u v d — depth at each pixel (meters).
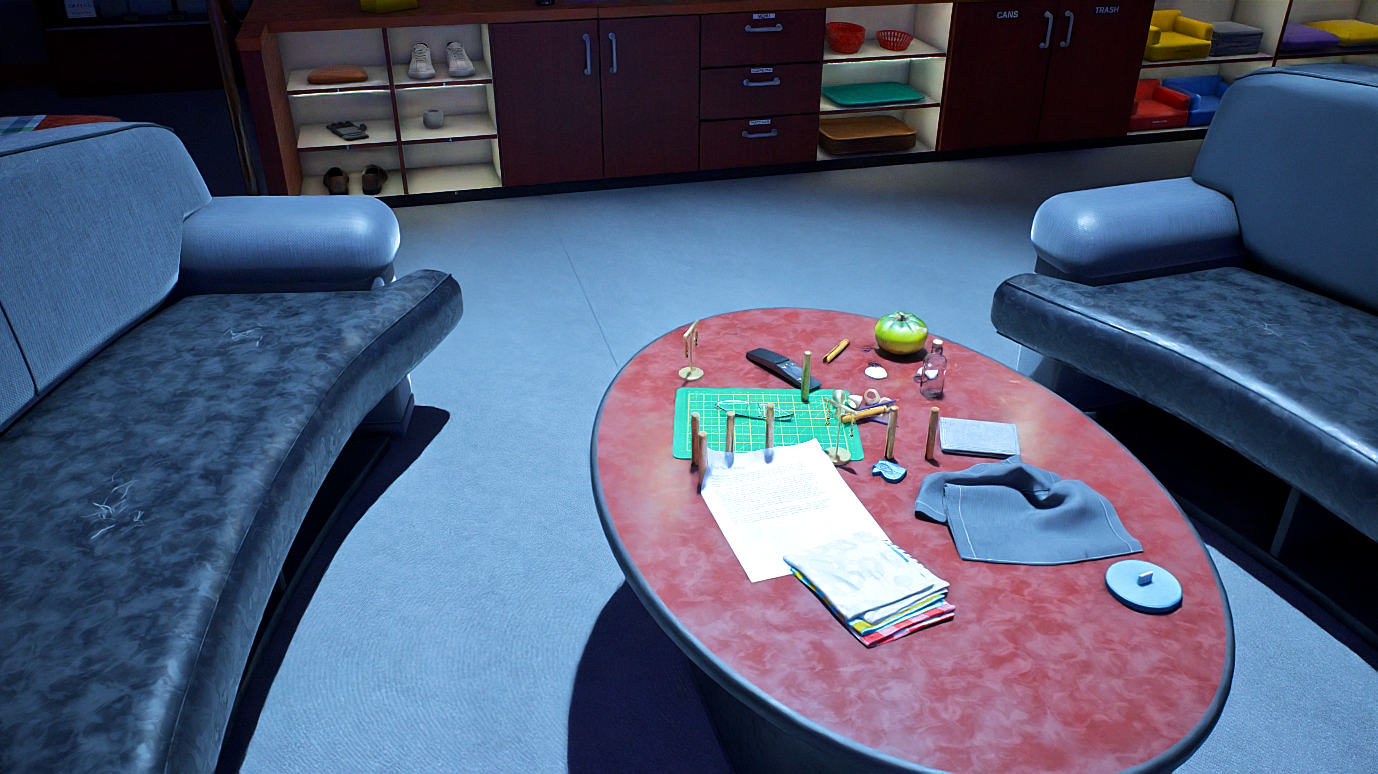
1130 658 1.270
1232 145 2.499
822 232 3.916
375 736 1.828
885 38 4.604
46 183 1.964
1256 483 2.448
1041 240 2.546
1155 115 4.902
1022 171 4.559
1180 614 1.338
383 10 3.796
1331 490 1.908
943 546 1.455
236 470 1.759
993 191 4.330
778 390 1.822
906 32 4.690
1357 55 5.328
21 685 1.334
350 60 4.114
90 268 2.063
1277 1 4.833
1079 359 2.365
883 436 1.700
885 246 3.801
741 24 4.115
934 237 3.881
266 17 3.716
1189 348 2.183
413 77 3.939
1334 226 2.338
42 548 1.583
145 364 2.067
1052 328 2.395
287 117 3.986
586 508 2.409
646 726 1.852
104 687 1.332
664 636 2.049
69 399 1.952
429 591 2.158
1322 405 1.971
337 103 4.177
